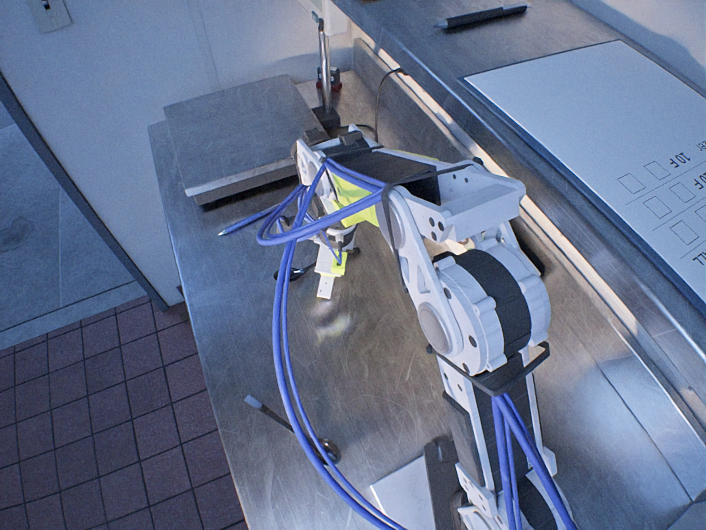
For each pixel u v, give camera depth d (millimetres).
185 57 925
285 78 937
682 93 327
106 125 958
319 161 396
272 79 934
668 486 498
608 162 266
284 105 873
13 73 757
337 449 523
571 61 347
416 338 635
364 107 990
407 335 638
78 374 1455
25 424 1330
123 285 1695
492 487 325
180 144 795
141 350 1523
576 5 438
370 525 484
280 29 978
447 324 264
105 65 850
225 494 1240
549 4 434
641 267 220
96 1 742
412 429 555
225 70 997
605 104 308
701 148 281
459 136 784
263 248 735
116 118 957
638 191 250
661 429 515
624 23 401
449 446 516
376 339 633
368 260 722
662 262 219
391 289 687
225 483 1260
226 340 629
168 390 1437
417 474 505
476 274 263
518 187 246
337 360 613
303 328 643
